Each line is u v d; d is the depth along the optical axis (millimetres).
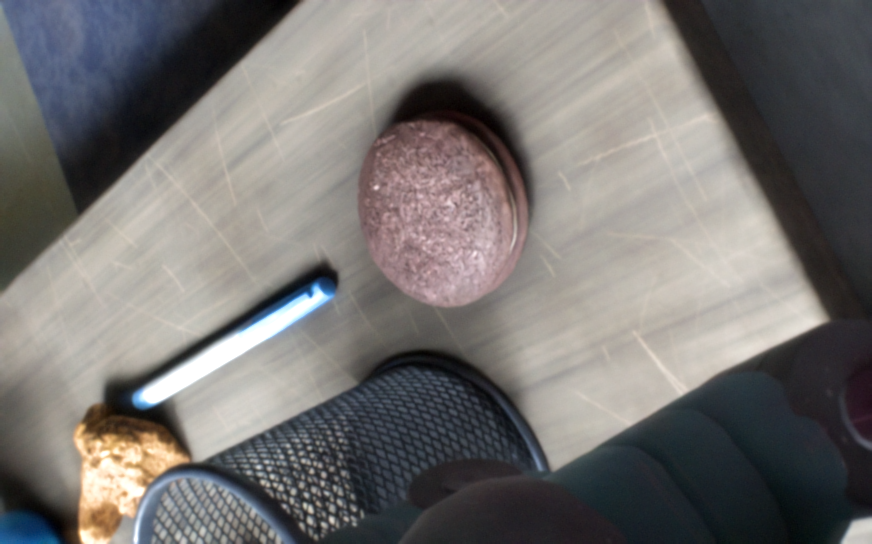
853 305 279
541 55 299
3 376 557
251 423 428
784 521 82
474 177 300
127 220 450
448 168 304
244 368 422
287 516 267
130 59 884
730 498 80
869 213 366
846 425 87
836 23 422
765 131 286
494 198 299
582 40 290
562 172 304
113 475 448
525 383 332
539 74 301
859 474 86
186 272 432
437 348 352
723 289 281
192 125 407
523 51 303
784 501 82
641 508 78
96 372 496
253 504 268
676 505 79
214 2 801
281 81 370
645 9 276
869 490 86
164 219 433
